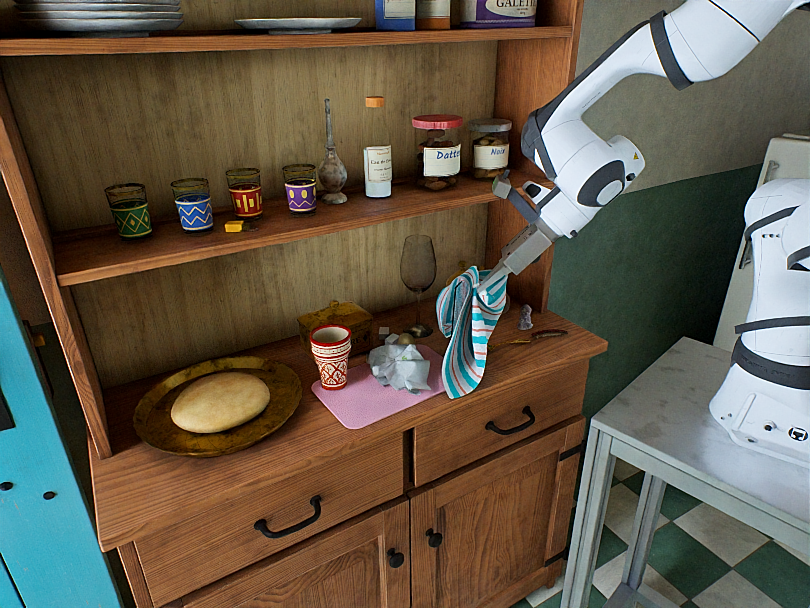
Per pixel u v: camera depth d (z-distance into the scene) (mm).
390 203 1080
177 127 994
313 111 1107
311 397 1068
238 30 928
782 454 847
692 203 1907
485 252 1491
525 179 1224
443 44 1195
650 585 1626
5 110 758
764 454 860
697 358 1103
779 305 816
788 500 779
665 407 966
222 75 999
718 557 1709
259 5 987
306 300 1264
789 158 1616
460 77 1247
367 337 1188
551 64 1144
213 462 914
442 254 1416
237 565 943
